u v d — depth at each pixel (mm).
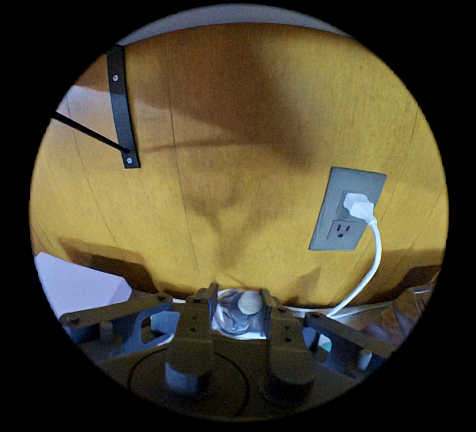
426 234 190
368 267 237
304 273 252
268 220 202
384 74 99
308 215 193
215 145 159
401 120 119
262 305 106
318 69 111
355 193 164
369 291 277
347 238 199
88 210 224
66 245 297
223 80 125
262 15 80
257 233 214
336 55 101
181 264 266
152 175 182
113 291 184
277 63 113
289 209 191
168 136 157
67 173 188
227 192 186
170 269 278
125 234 242
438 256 215
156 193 195
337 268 241
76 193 208
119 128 148
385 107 116
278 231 210
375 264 121
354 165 154
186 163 171
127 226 232
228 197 190
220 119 145
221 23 95
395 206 172
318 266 241
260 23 94
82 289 177
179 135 155
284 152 157
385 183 159
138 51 108
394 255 219
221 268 260
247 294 108
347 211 178
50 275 182
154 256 263
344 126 135
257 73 120
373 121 127
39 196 222
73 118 143
